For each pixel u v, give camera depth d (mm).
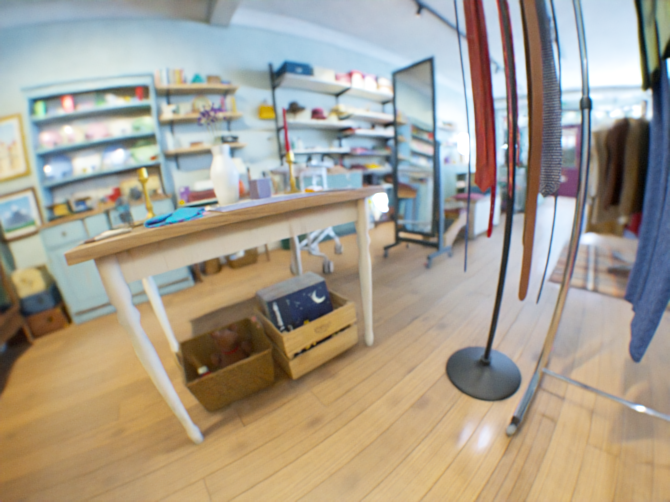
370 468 610
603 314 1059
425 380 917
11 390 765
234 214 603
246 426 773
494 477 515
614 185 1247
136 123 1795
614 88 3490
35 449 523
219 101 2259
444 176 4615
